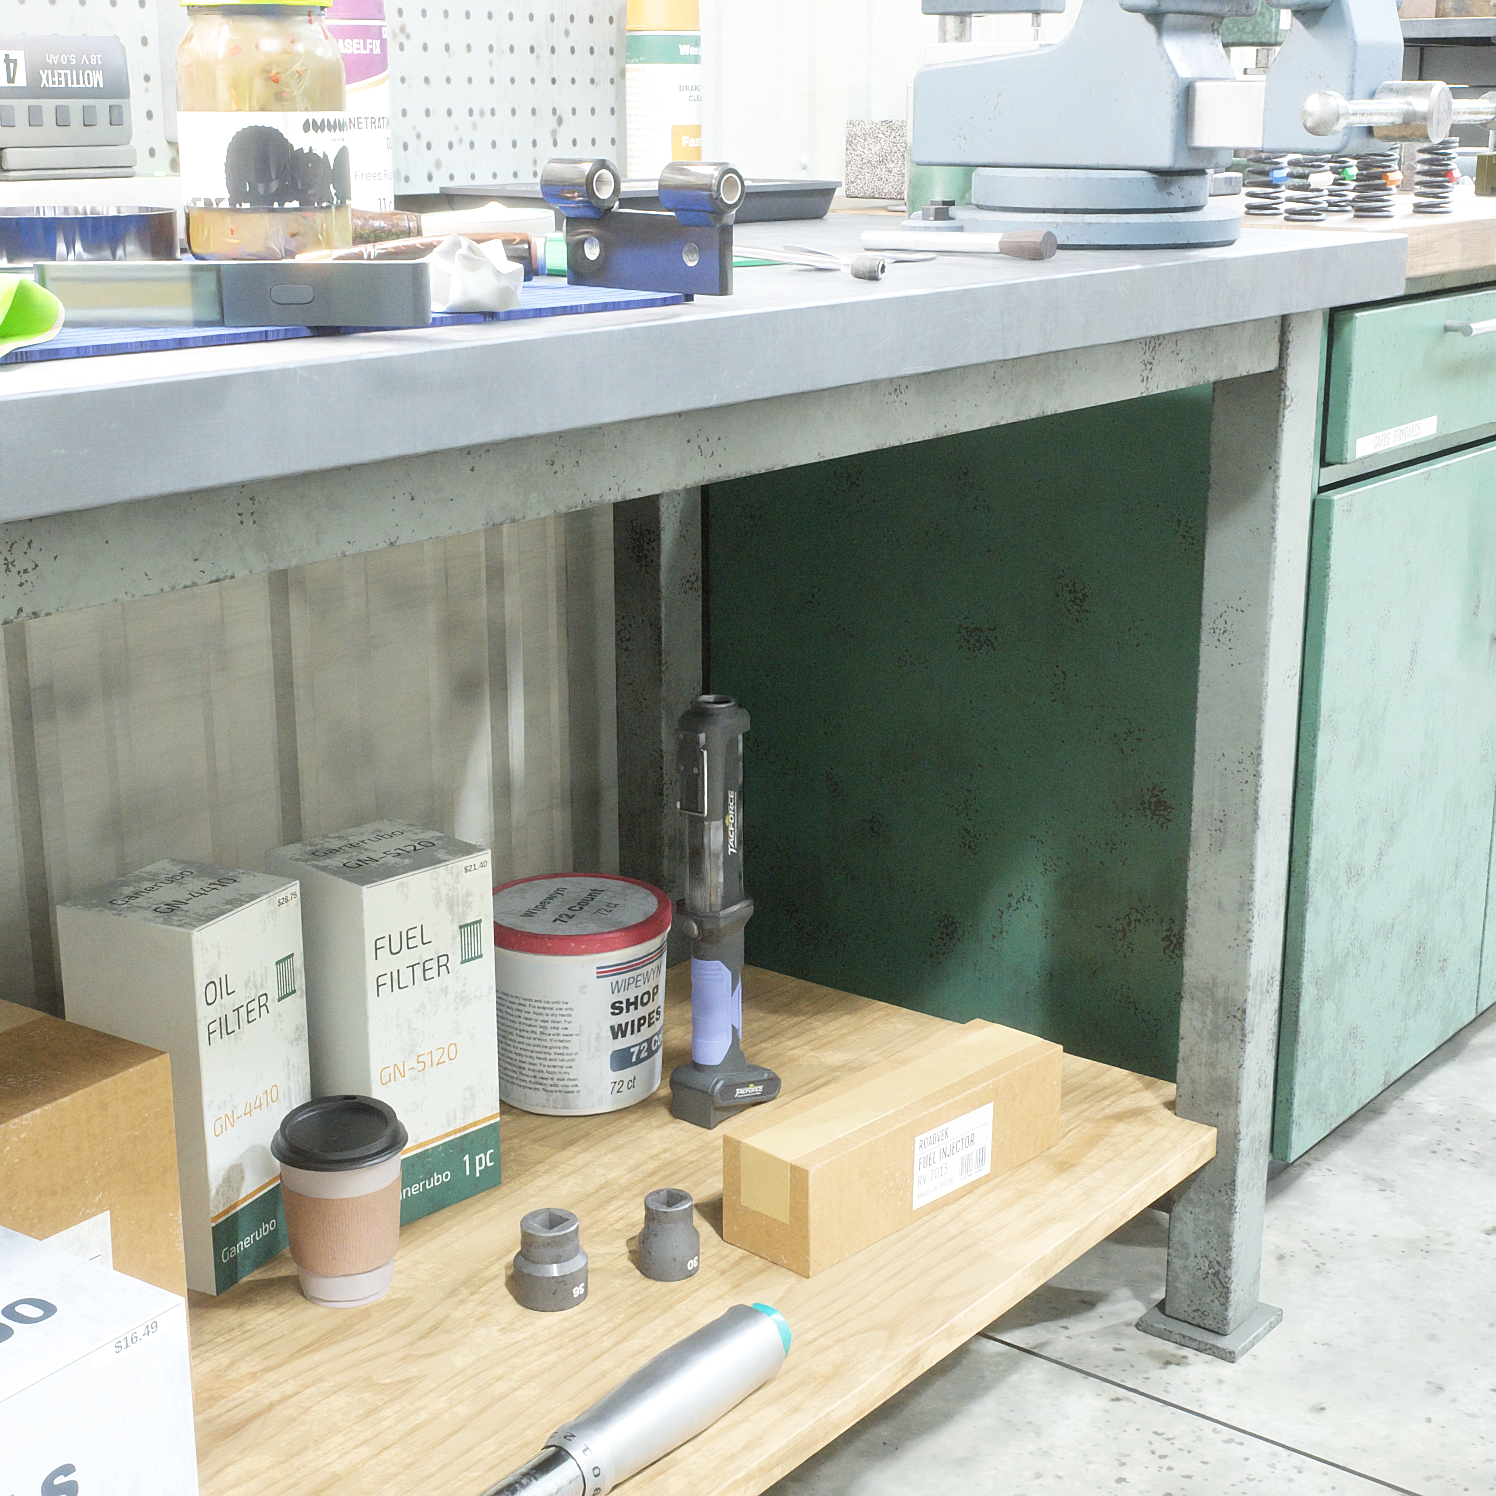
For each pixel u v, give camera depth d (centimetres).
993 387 140.8
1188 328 147.7
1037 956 216.2
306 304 98.3
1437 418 203.1
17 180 143.2
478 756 216.2
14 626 172.8
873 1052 203.6
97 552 91.3
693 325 109.1
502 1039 190.9
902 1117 170.5
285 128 129.4
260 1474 141.4
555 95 202.0
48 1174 136.2
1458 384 205.6
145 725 185.2
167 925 156.0
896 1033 207.7
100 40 145.8
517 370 100.3
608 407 105.3
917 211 186.6
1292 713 182.0
